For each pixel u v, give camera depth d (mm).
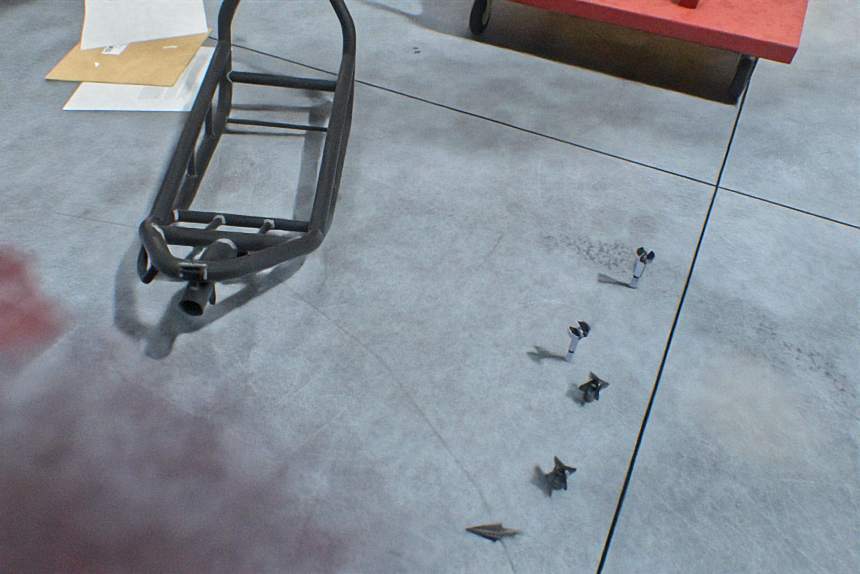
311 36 1631
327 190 1066
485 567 740
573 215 1162
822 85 1476
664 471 822
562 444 848
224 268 824
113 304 1013
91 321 989
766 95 1446
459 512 785
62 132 1336
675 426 867
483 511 785
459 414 879
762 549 755
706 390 907
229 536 762
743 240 1119
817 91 1458
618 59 1556
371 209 1172
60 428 860
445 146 1307
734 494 802
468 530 769
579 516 782
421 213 1165
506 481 812
